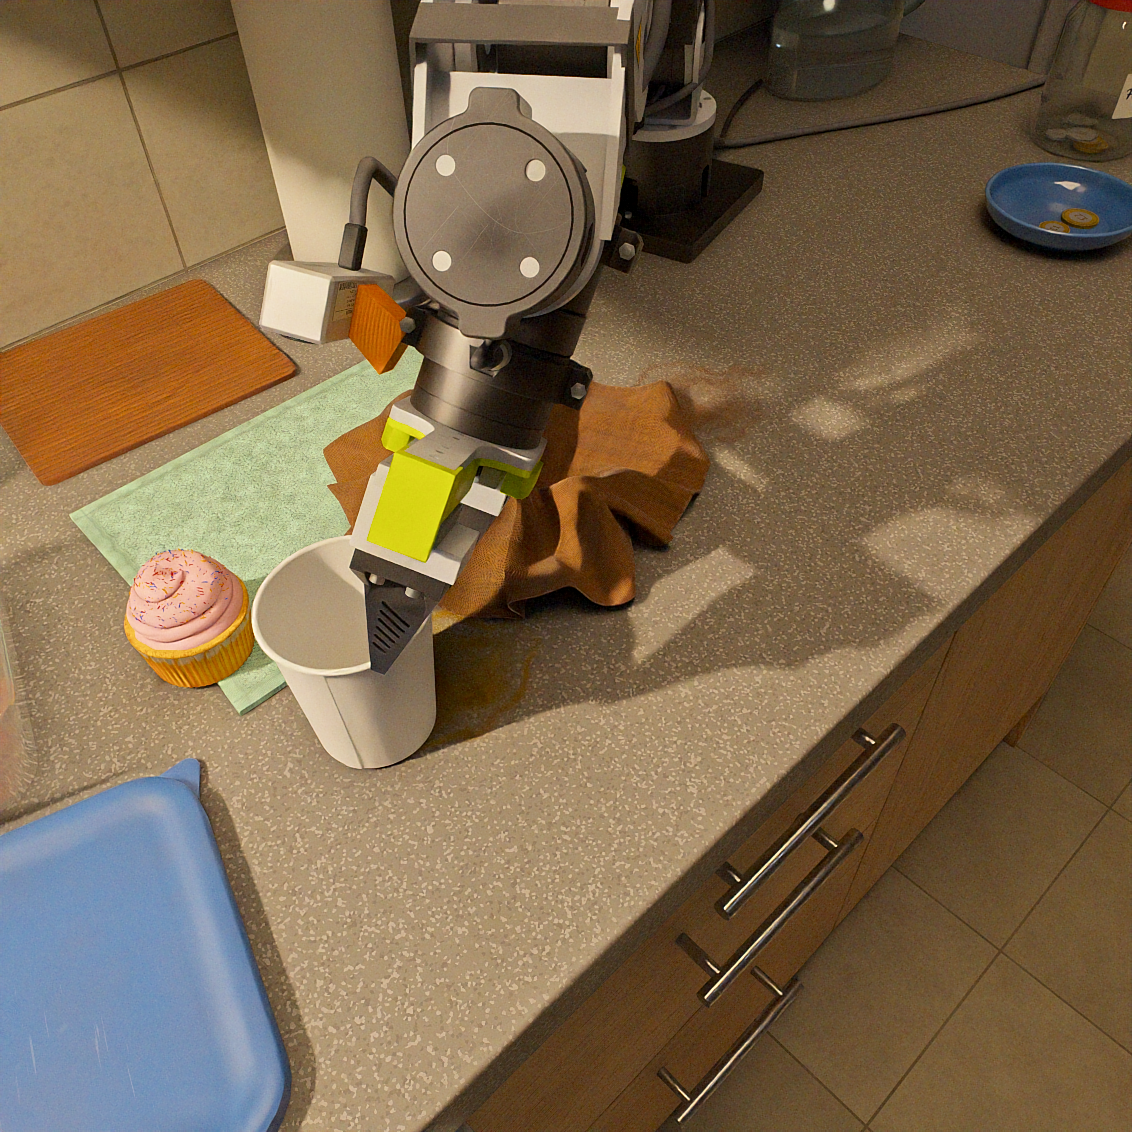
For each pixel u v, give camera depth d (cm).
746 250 80.0
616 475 59.3
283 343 73.1
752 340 71.8
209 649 49.6
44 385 69.8
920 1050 124.4
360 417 66.4
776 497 60.8
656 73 73.0
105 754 49.7
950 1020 126.7
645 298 75.8
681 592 55.8
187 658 49.4
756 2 110.3
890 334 71.8
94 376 70.3
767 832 69.3
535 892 44.2
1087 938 133.2
